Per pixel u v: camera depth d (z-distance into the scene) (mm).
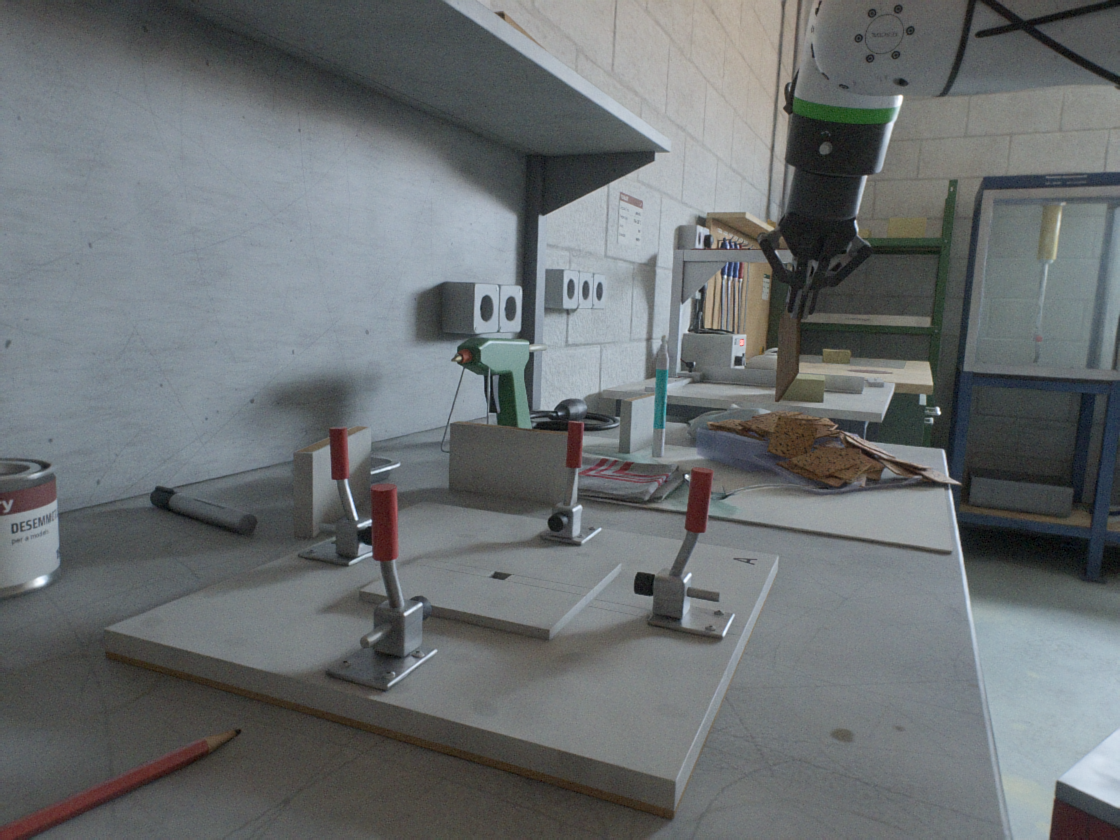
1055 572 3471
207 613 426
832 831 291
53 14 616
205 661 378
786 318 992
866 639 464
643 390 1810
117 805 292
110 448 690
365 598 450
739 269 2821
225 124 769
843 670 422
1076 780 645
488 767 322
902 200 4131
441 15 700
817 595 533
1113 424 3289
